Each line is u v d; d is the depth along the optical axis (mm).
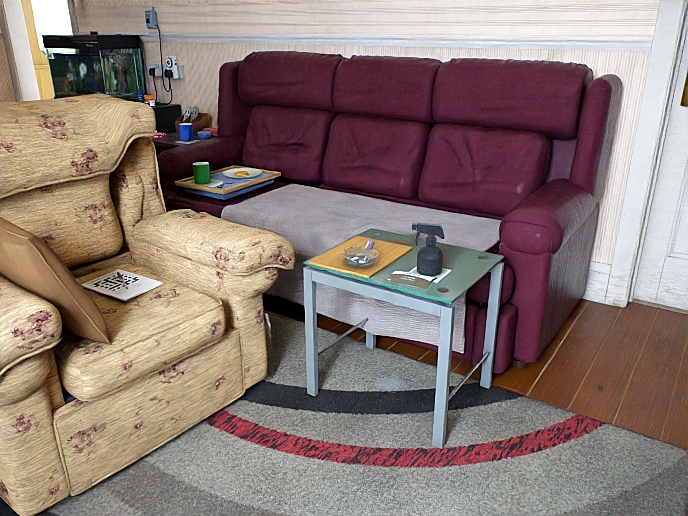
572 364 2234
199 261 1839
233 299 1857
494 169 2475
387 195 2789
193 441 1810
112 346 1519
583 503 1574
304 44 3217
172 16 3716
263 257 1794
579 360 2260
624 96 2423
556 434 1840
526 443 1800
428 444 1796
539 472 1683
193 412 1808
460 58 2649
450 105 2573
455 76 2541
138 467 1703
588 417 1920
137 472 1684
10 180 1665
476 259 1874
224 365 1866
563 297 2277
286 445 1792
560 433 1844
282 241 1862
